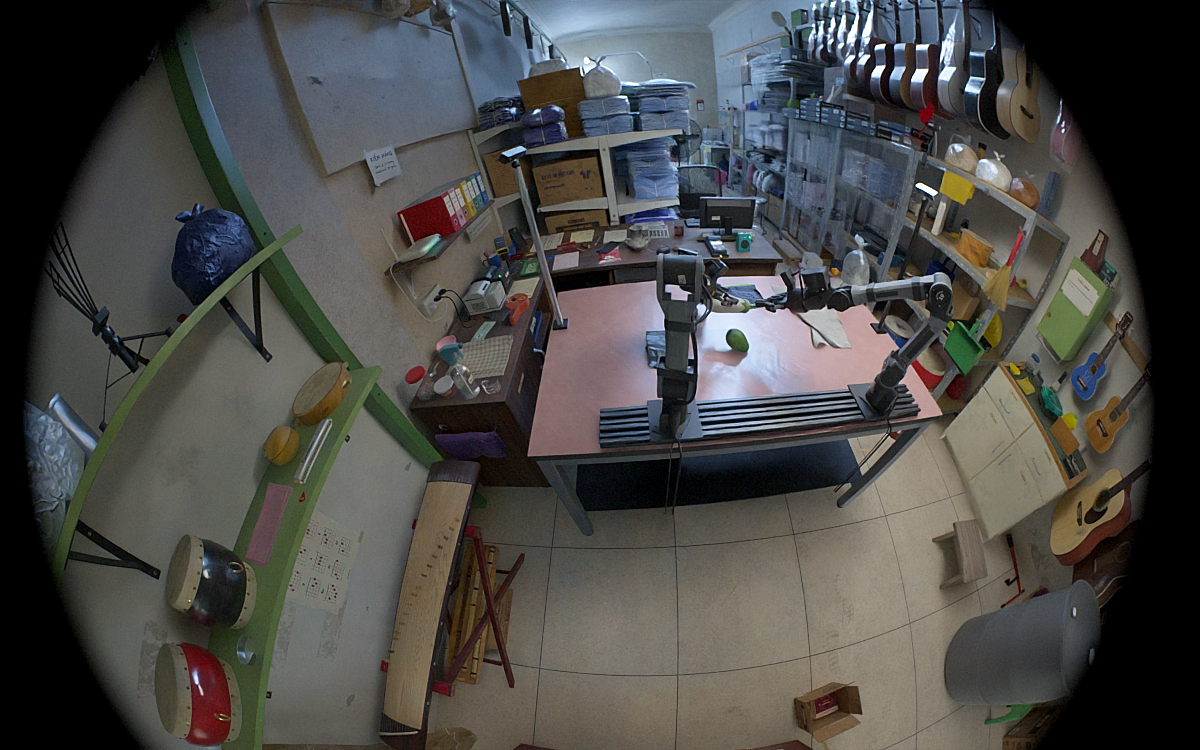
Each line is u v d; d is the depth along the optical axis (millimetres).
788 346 981
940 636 690
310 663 533
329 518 779
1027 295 604
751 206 1581
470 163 1697
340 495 843
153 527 229
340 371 693
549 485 1679
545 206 2057
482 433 1229
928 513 1099
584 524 1362
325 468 551
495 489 1753
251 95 295
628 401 949
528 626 1248
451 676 737
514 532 1569
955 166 671
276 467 578
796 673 883
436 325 1471
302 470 525
